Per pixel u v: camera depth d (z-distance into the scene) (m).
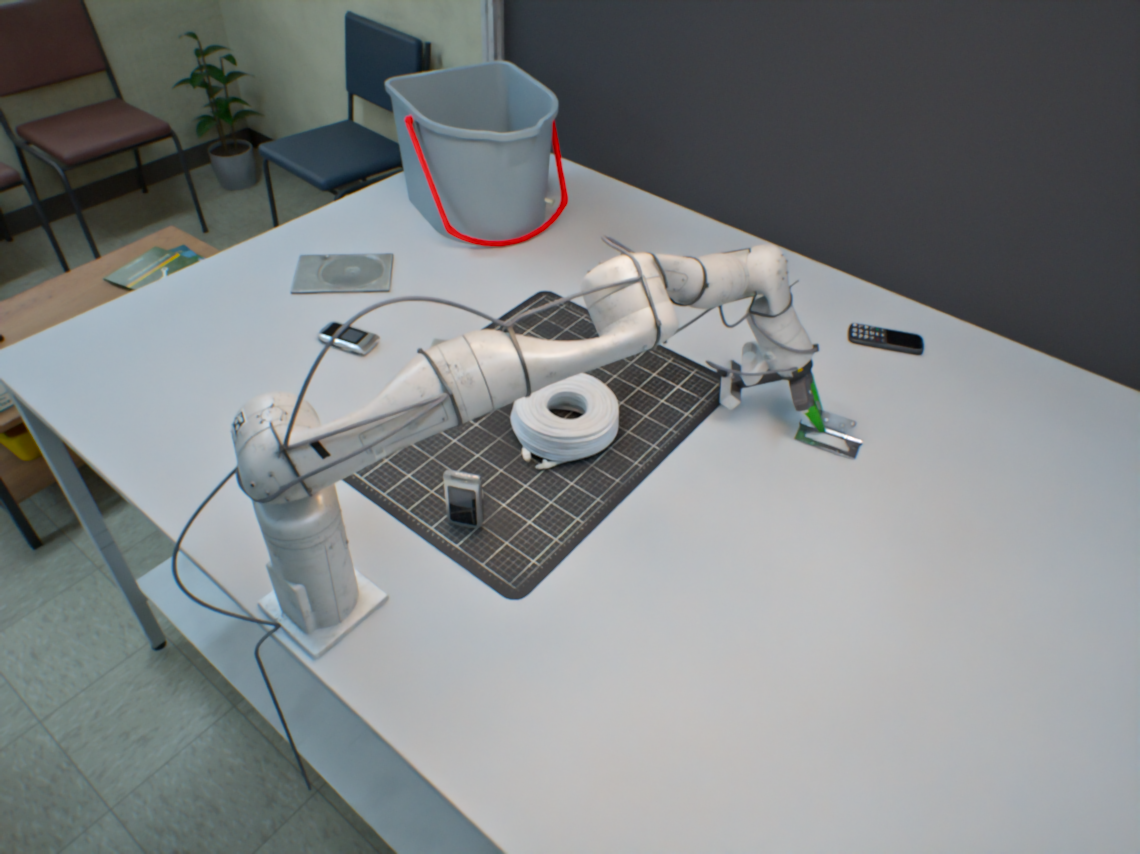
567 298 0.903
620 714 0.987
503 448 1.307
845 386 1.455
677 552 1.170
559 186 1.967
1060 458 1.339
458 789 0.915
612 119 1.917
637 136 1.895
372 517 1.197
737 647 1.060
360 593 1.087
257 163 3.958
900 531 1.213
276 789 1.800
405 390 0.863
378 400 0.859
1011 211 1.456
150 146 3.686
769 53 1.594
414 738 0.956
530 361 0.891
